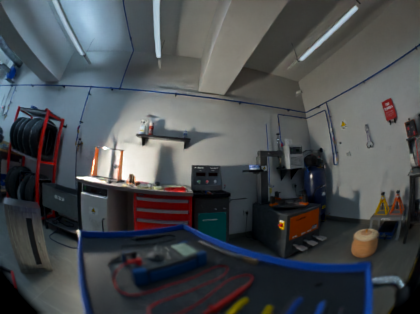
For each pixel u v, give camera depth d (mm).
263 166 2103
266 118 2673
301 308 83
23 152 920
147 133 2038
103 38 1944
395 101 1121
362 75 1674
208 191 1710
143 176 1834
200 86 2309
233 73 1981
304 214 1325
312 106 2836
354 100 1854
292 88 3156
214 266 248
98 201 1028
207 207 1460
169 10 1685
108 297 84
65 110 1712
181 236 417
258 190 2038
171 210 1250
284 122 2767
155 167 1922
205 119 2350
